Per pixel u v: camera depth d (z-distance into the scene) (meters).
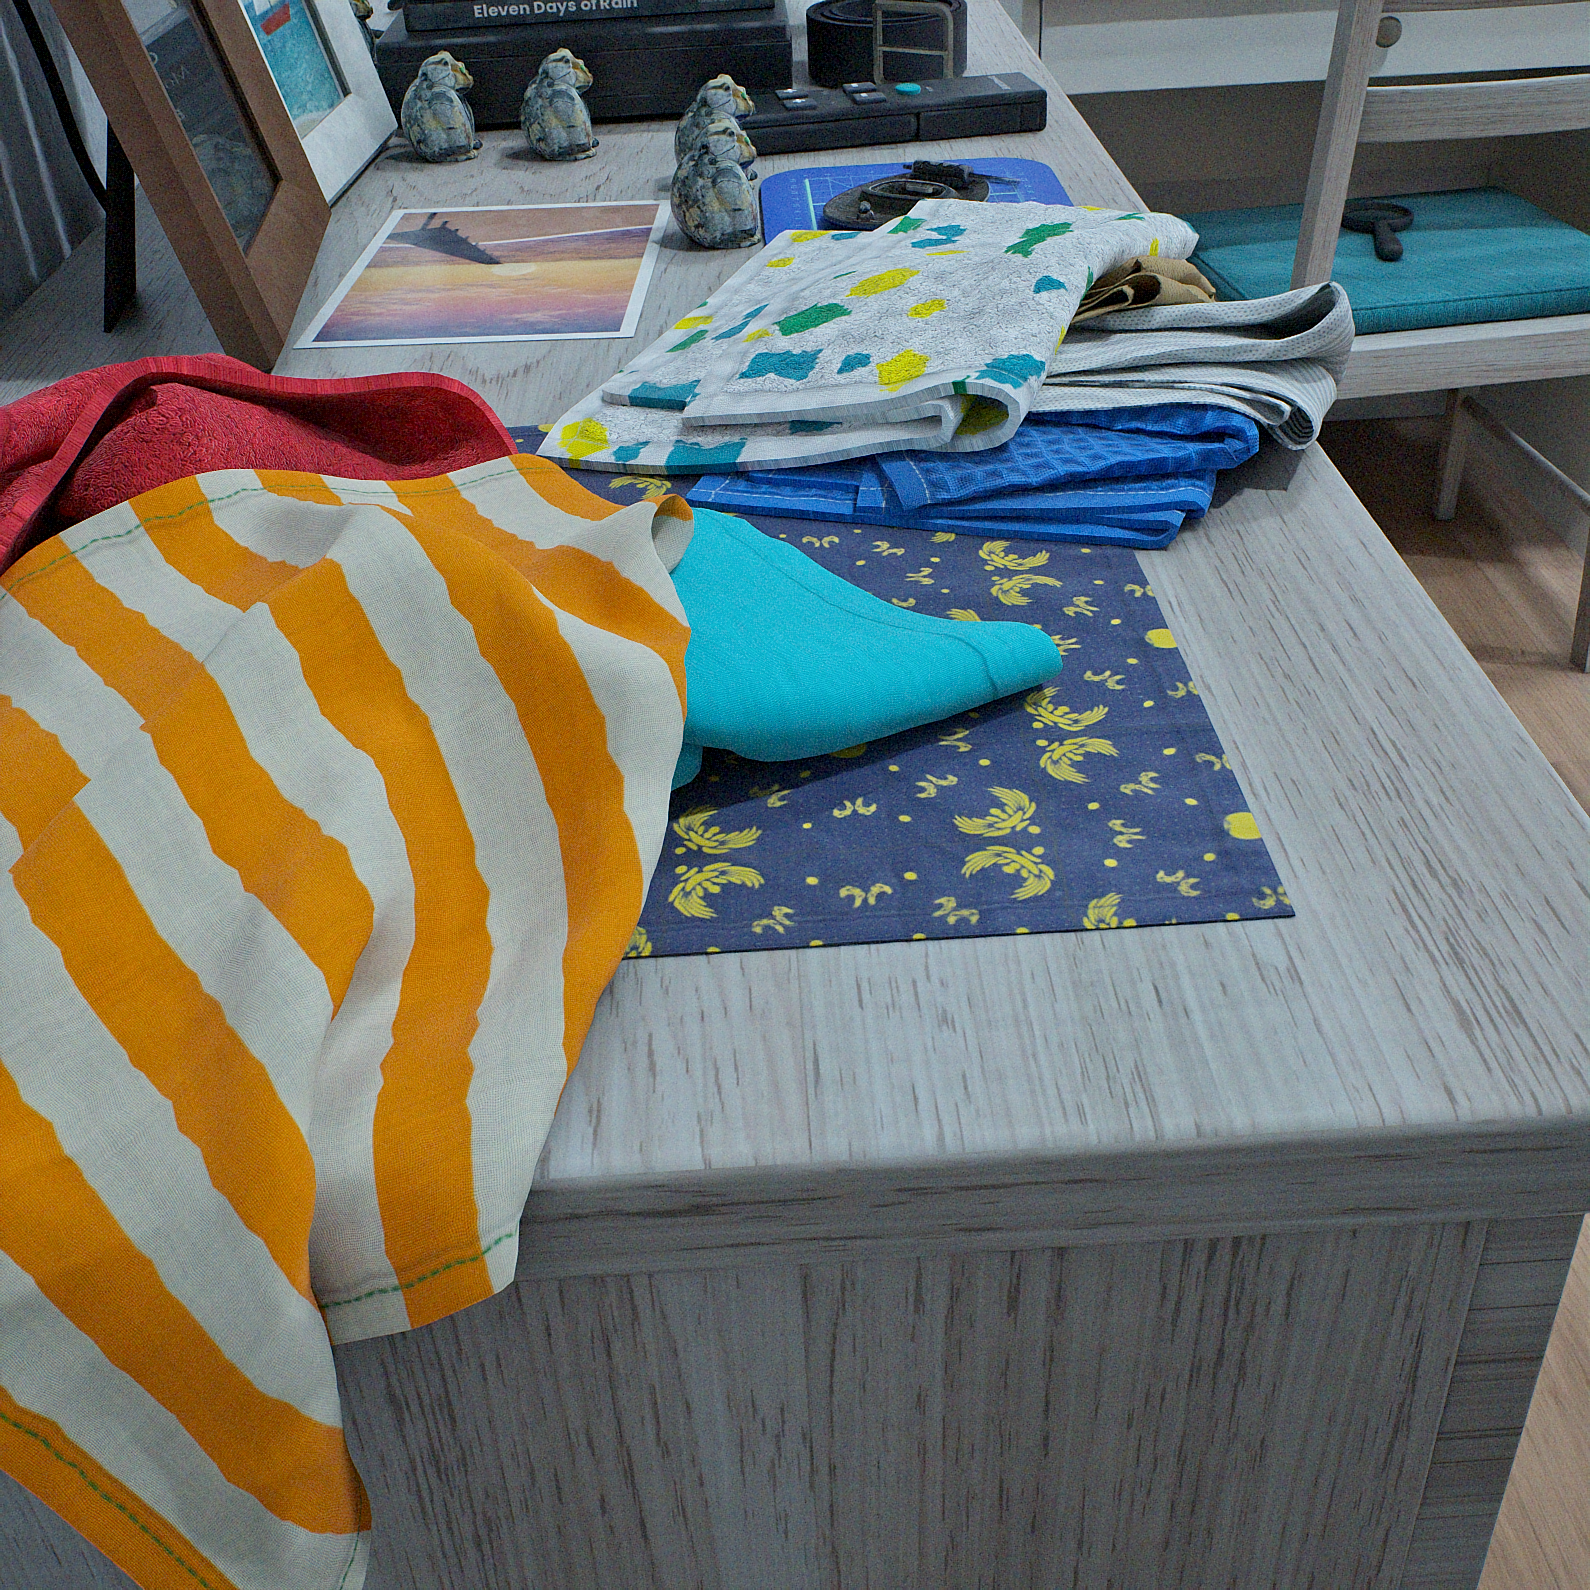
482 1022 0.331
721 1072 0.329
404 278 0.728
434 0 0.913
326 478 0.487
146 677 0.401
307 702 0.373
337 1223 0.310
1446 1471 0.387
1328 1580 0.404
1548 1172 0.319
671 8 0.924
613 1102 0.324
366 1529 0.331
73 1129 0.318
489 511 0.487
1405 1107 0.314
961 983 0.347
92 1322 0.306
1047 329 0.525
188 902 0.344
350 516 0.415
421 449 0.529
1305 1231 0.326
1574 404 2.317
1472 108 1.702
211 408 0.466
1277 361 0.546
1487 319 1.908
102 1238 0.306
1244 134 2.460
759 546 0.476
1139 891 0.368
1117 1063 0.327
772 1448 0.369
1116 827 0.387
